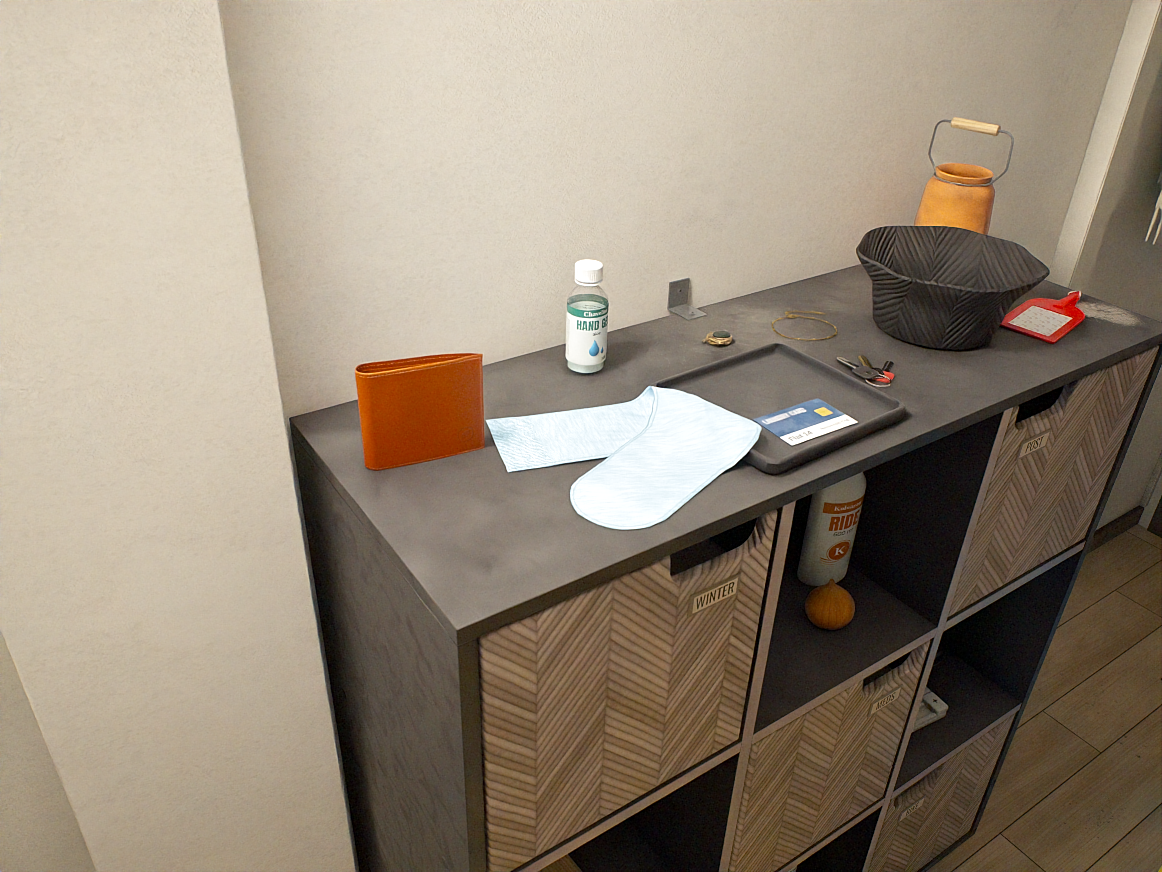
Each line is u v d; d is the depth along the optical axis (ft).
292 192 2.634
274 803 3.316
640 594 2.463
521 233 3.134
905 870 4.912
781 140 3.621
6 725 2.878
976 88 4.155
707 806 3.487
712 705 2.949
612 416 2.932
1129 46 4.586
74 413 2.309
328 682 3.560
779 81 3.478
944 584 3.592
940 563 3.580
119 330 2.281
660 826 3.858
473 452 2.750
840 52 3.587
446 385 2.604
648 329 3.515
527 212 3.109
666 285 3.623
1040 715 6.148
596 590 2.351
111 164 2.107
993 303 3.250
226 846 3.278
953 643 5.005
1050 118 4.586
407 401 2.576
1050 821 5.458
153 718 2.856
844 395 3.080
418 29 2.628
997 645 4.764
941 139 4.178
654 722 2.797
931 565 3.621
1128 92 4.647
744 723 3.129
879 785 4.120
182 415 2.470
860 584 3.889
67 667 2.613
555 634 2.335
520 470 2.676
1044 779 5.711
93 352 2.269
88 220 2.132
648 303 3.612
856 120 3.809
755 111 3.478
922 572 3.669
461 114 2.817
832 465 2.744
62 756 2.734
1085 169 4.924
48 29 1.929
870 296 3.850
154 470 2.495
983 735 4.637
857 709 3.607
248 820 3.281
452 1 2.646
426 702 2.482
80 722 2.717
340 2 2.478
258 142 2.521
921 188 4.256
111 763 2.844
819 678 3.429
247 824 3.288
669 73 3.180
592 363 3.155
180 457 2.521
